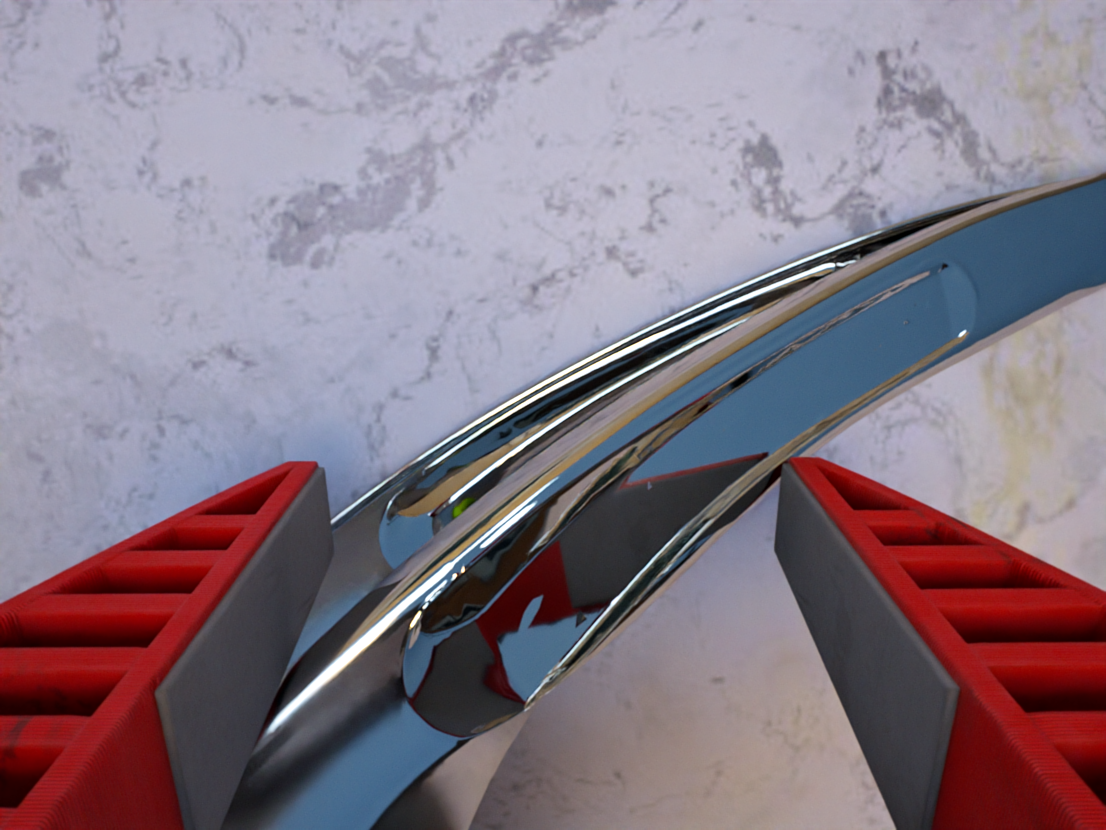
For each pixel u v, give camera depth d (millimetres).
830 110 161
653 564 122
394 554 165
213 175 161
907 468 167
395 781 108
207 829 83
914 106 161
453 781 114
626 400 122
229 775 88
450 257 163
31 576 168
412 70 160
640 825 173
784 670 170
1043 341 165
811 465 122
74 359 164
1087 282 149
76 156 161
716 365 122
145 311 164
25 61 160
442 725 110
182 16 159
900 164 162
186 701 78
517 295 164
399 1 159
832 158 162
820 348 131
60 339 164
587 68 160
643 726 171
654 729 171
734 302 162
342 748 105
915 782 80
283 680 107
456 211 162
